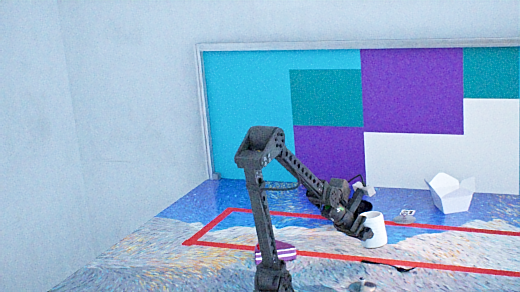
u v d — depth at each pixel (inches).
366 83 122.60
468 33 117.67
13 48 133.26
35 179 139.55
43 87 140.93
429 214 113.09
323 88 125.64
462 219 110.25
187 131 140.99
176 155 143.28
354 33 124.32
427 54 117.62
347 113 125.22
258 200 77.69
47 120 142.23
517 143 116.06
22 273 136.96
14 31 133.38
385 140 123.98
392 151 124.03
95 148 149.78
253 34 130.92
